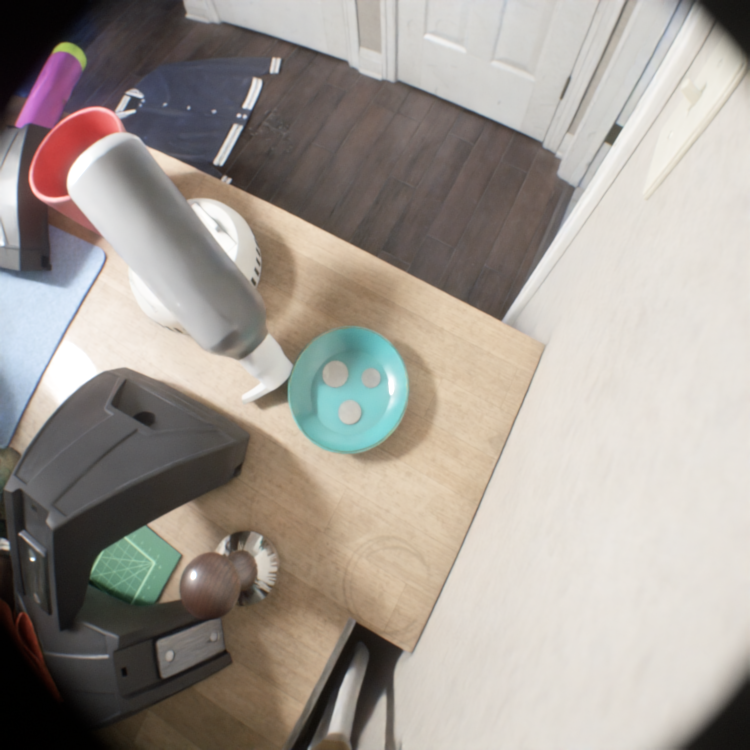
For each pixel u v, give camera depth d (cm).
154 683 26.0
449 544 34.4
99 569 33.4
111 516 24.8
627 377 18.1
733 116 16.7
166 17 192.4
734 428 9.8
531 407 33.7
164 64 179.6
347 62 179.3
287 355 38.7
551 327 40.9
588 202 45.3
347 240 154.8
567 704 10.9
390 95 173.6
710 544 8.8
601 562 13.2
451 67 156.2
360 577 33.7
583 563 14.3
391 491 35.5
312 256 41.3
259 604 33.1
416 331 39.3
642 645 9.3
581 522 16.1
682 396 13.0
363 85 175.3
